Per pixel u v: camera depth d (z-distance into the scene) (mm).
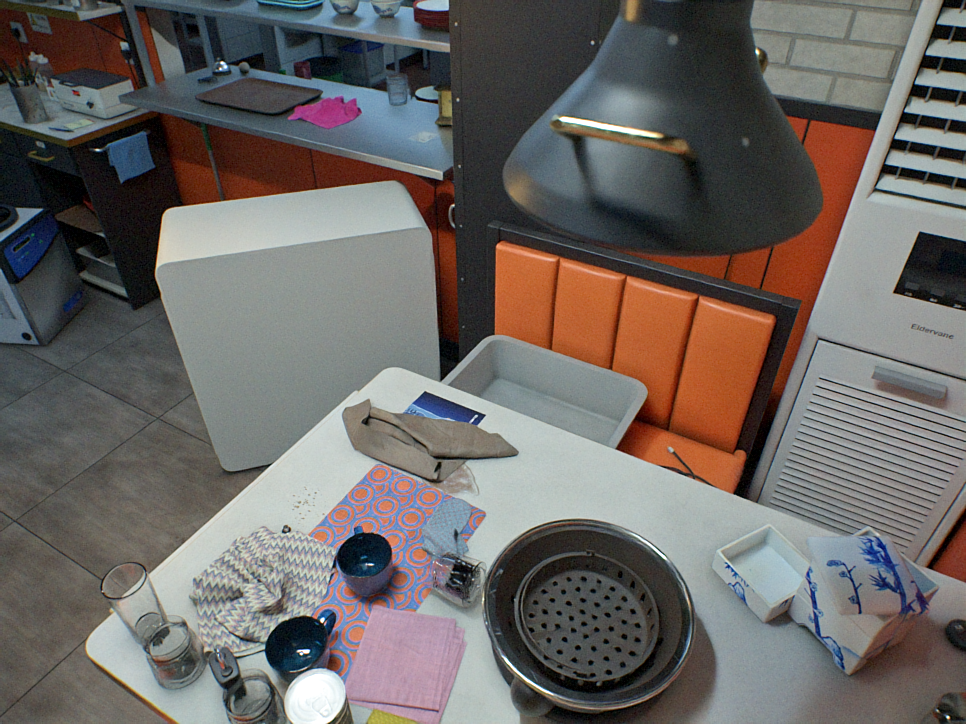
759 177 561
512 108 1818
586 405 2071
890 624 1065
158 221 3297
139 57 2956
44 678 1909
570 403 2097
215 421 2342
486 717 1090
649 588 1204
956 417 1681
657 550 1209
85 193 3340
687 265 2208
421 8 2199
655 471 1502
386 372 1771
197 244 2040
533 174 613
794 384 1860
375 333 2319
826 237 1942
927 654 1170
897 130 1435
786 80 1777
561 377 2071
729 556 1311
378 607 1233
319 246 2068
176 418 2742
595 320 1962
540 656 1087
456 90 1872
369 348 2349
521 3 1653
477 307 2281
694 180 550
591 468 1509
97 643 1188
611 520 1397
